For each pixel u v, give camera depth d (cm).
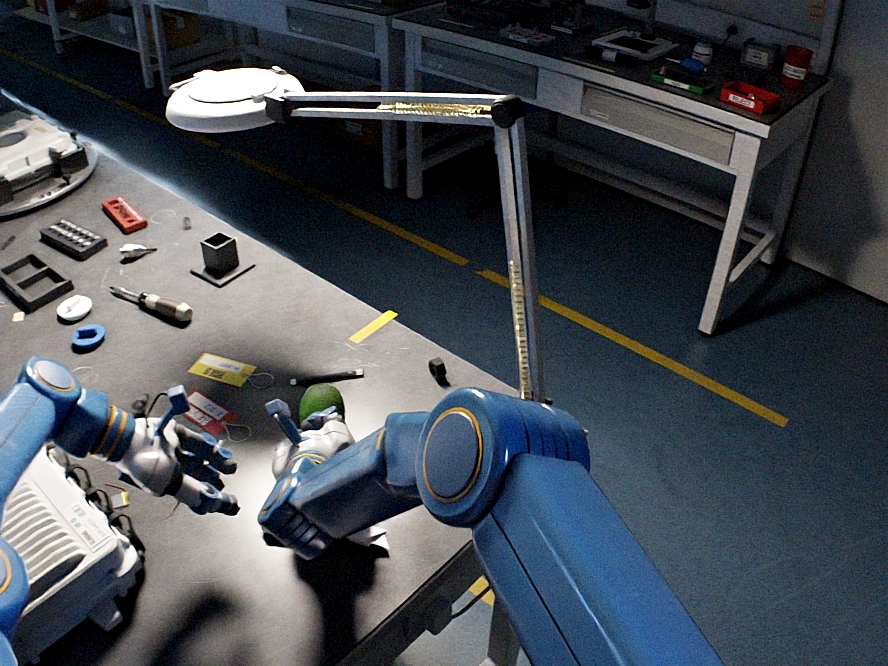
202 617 80.0
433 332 259.0
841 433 220.5
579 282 284.5
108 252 141.4
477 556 46.1
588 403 231.8
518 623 41.7
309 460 79.5
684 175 316.8
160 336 120.4
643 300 275.9
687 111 222.1
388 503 60.9
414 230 313.2
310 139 388.4
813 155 270.6
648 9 252.4
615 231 315.7
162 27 416.3
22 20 665.6
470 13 276.3
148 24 476.1
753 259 267.6
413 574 85.9
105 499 92.9
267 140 388.1
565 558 40.2
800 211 286.1
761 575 180.0
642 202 337.5
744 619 169.9
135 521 90.4
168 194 160.5
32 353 116.3
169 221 150.8
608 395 234.7
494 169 360.6
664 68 223.7
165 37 462.7
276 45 466.3
